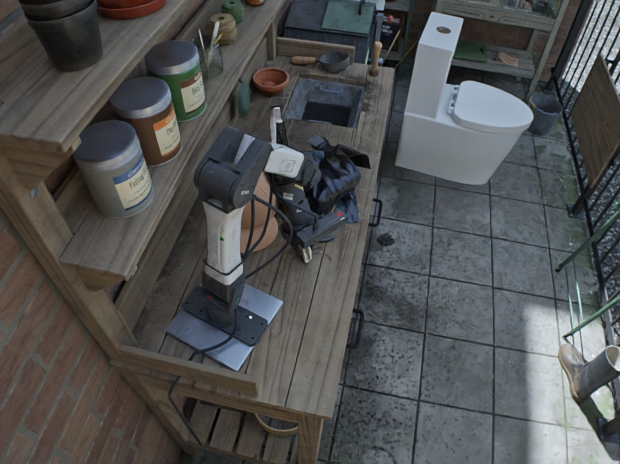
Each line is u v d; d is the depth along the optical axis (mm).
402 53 3085
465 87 2400
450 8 2649
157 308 1102
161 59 838
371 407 1828
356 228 1262
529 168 2702
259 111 1575
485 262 2273
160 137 797
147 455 1370
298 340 1057
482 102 2320
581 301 2132
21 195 603
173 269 1172
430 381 1894
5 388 710
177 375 991
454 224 2422
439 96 2197
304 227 1085
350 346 1129
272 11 1217
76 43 544
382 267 2252
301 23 1918
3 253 666
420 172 2661
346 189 1259
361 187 1357
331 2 1939
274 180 1077
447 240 2356
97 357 1000
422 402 1841
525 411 1809
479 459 1695
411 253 2303
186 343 1037
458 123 2262
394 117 2974
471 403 1835
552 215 2472
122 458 1194
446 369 1927
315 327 1077
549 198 2552
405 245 2333
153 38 639
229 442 1535
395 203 2509
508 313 2094
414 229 2398
